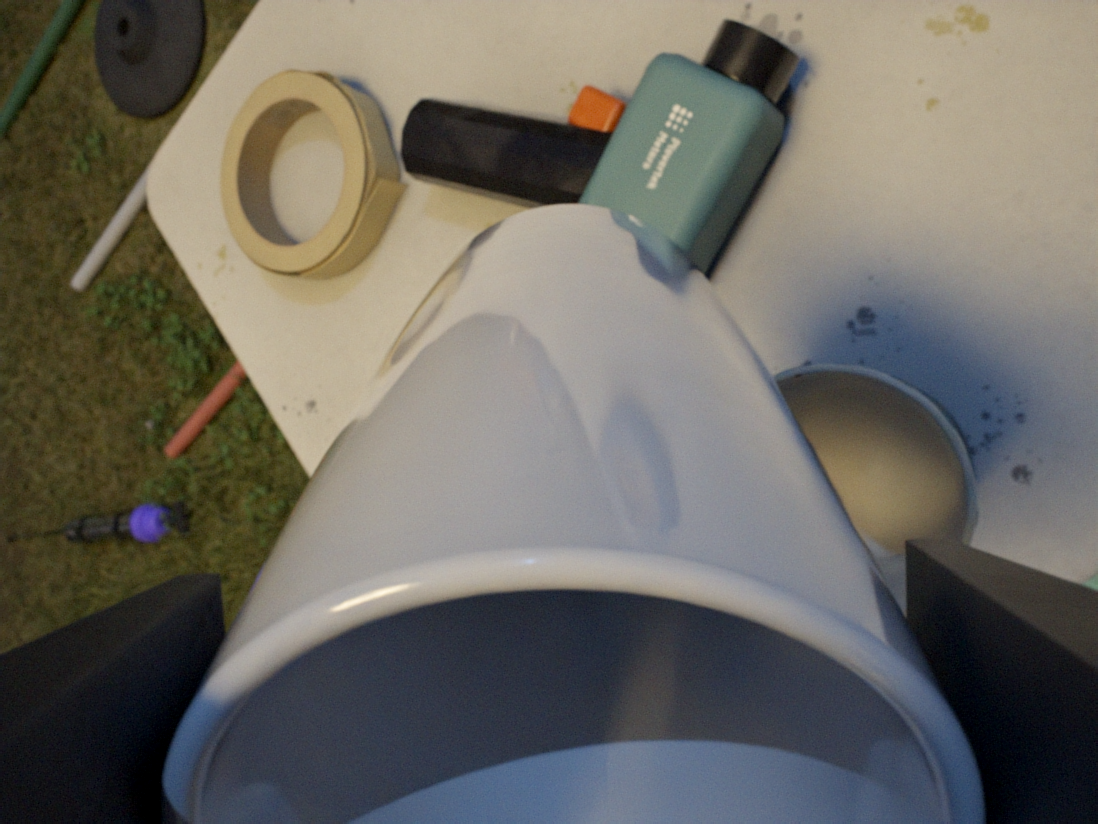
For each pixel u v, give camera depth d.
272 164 0.482
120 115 1.656
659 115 0.329
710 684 0.149
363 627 0.142
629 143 0.335
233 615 1.545
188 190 0.515
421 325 0.135
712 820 0.129
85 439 1.766
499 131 0.372
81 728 0.075
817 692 0.124
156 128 1.609
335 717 0.127
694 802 0.133
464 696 0.152
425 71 0.430
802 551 0.078
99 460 1.738
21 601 1.908
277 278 0.485
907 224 0.329
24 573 1.896
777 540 0.078
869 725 0.108
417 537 0.074
